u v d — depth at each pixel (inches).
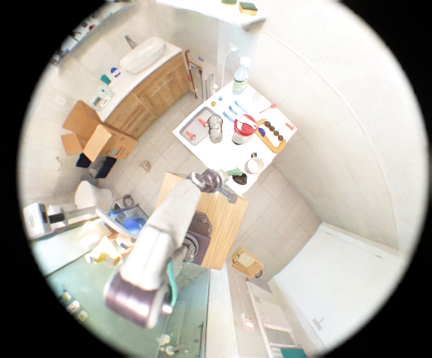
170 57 32.67
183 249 11.84
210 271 55.22
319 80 15.64
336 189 34.07
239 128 18.94
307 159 37.38
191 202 8.92
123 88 30.87
